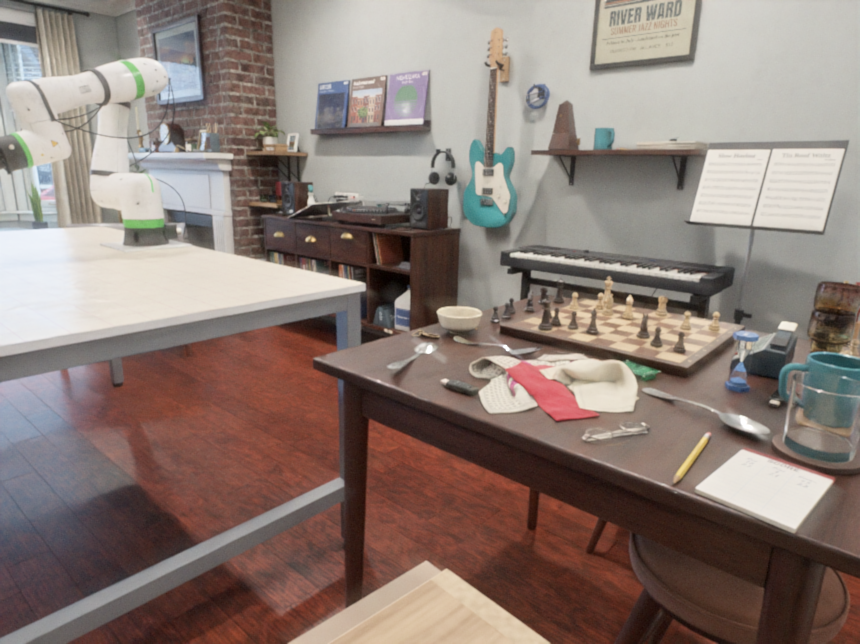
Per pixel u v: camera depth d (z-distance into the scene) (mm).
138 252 1966
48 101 1711
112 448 2263
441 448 957
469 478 2101
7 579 1542
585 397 894
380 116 3503
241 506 1896
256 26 4016
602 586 1566
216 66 4003
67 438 2336
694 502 635
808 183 1951
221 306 1238
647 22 2431
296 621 1421
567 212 2843
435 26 3167
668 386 967
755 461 706
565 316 1342
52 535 1727
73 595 1490
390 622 357
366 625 354
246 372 3130
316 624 1413
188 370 3140
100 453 2221
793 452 725
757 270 2332
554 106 2788
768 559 642
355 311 1524
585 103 2682
